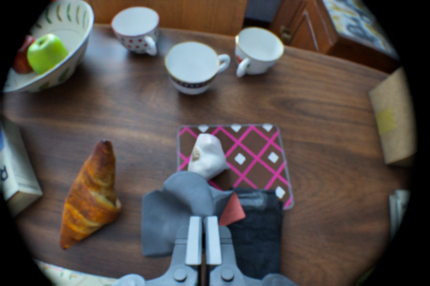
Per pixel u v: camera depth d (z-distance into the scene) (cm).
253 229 24.3
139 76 33.9
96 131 29.4
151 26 35.4
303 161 31.2
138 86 33.1
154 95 32.7
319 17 49.9
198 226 9.8
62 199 25.2
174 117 31.6
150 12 32.9
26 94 30.4
